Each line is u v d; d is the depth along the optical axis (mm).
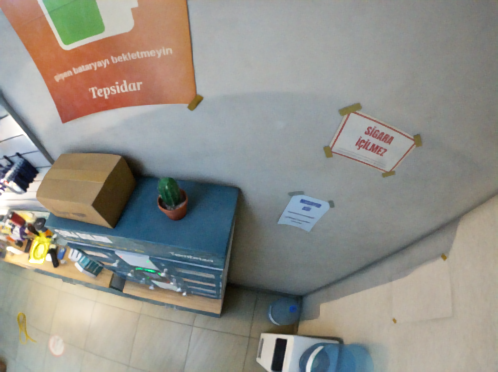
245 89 337
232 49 250
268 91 331
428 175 371
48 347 1970
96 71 288
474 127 183
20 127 399
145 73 309
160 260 765
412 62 155
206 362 1999
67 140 514
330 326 1355
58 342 1994
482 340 300
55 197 490
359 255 945
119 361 1974
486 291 316
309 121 378
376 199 548
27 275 2212
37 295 2141
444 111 200
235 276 1834
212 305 1422
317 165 503
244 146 502
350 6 118
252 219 871
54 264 1319
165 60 279
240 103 375
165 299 1428
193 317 2122
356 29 150
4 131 397
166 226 626
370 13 116
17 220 969
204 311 1505
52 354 1950
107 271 1333
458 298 426
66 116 392
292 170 549
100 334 2046
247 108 385
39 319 2058
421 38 112
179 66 294
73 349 1984
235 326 2102
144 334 2062
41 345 1970
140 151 571
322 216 728
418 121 257
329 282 1466
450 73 132
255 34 212
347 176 505
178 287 1262
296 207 716
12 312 2061
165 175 680
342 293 1287
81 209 520
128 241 639
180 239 614
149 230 622
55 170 521
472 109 157
